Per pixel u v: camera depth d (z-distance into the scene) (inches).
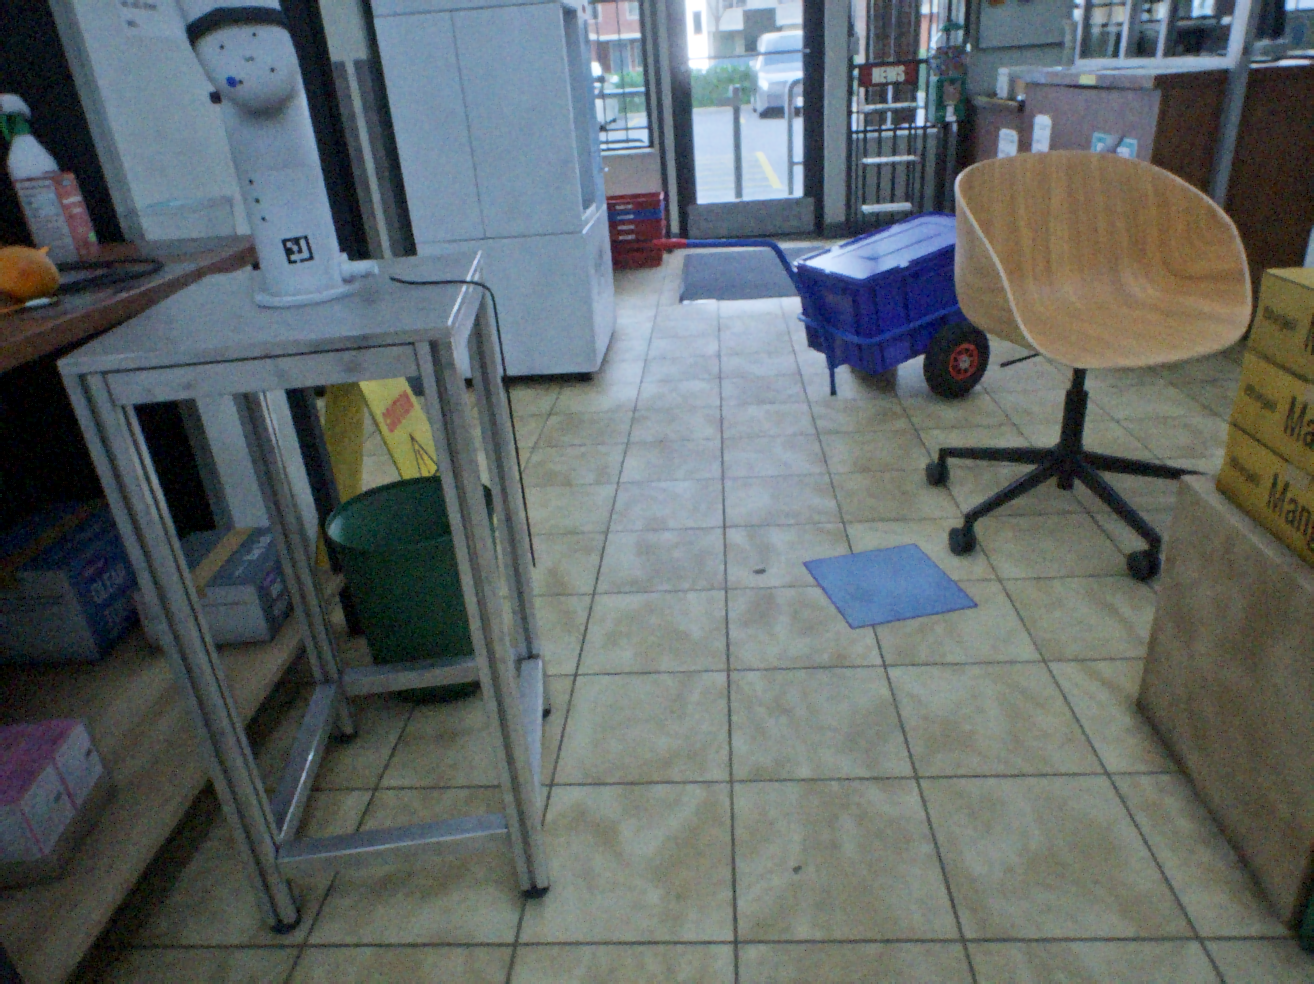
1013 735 61.21
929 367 116.74
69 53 60.92
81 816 49.68
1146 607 73.71
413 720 67.12
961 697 65.15
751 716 64.87
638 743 63.11
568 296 131.04
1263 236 128.94
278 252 42.13
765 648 72.25
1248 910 47.89
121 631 67.99
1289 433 46.15
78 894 46.36
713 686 68.30
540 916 50.66
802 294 116.43
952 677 67.29
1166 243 83.27
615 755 62.16
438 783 60.88
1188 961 45.51
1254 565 48.08
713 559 85.82
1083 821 54.09
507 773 47.69
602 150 229.87
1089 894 49.47
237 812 46.92
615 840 55.29
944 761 59.44
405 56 118.31
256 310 42.46
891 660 69.68
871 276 111.15
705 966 47.14
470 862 54.52
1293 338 45.64
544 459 111.18
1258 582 47.78
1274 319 47.28
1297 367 45.47
